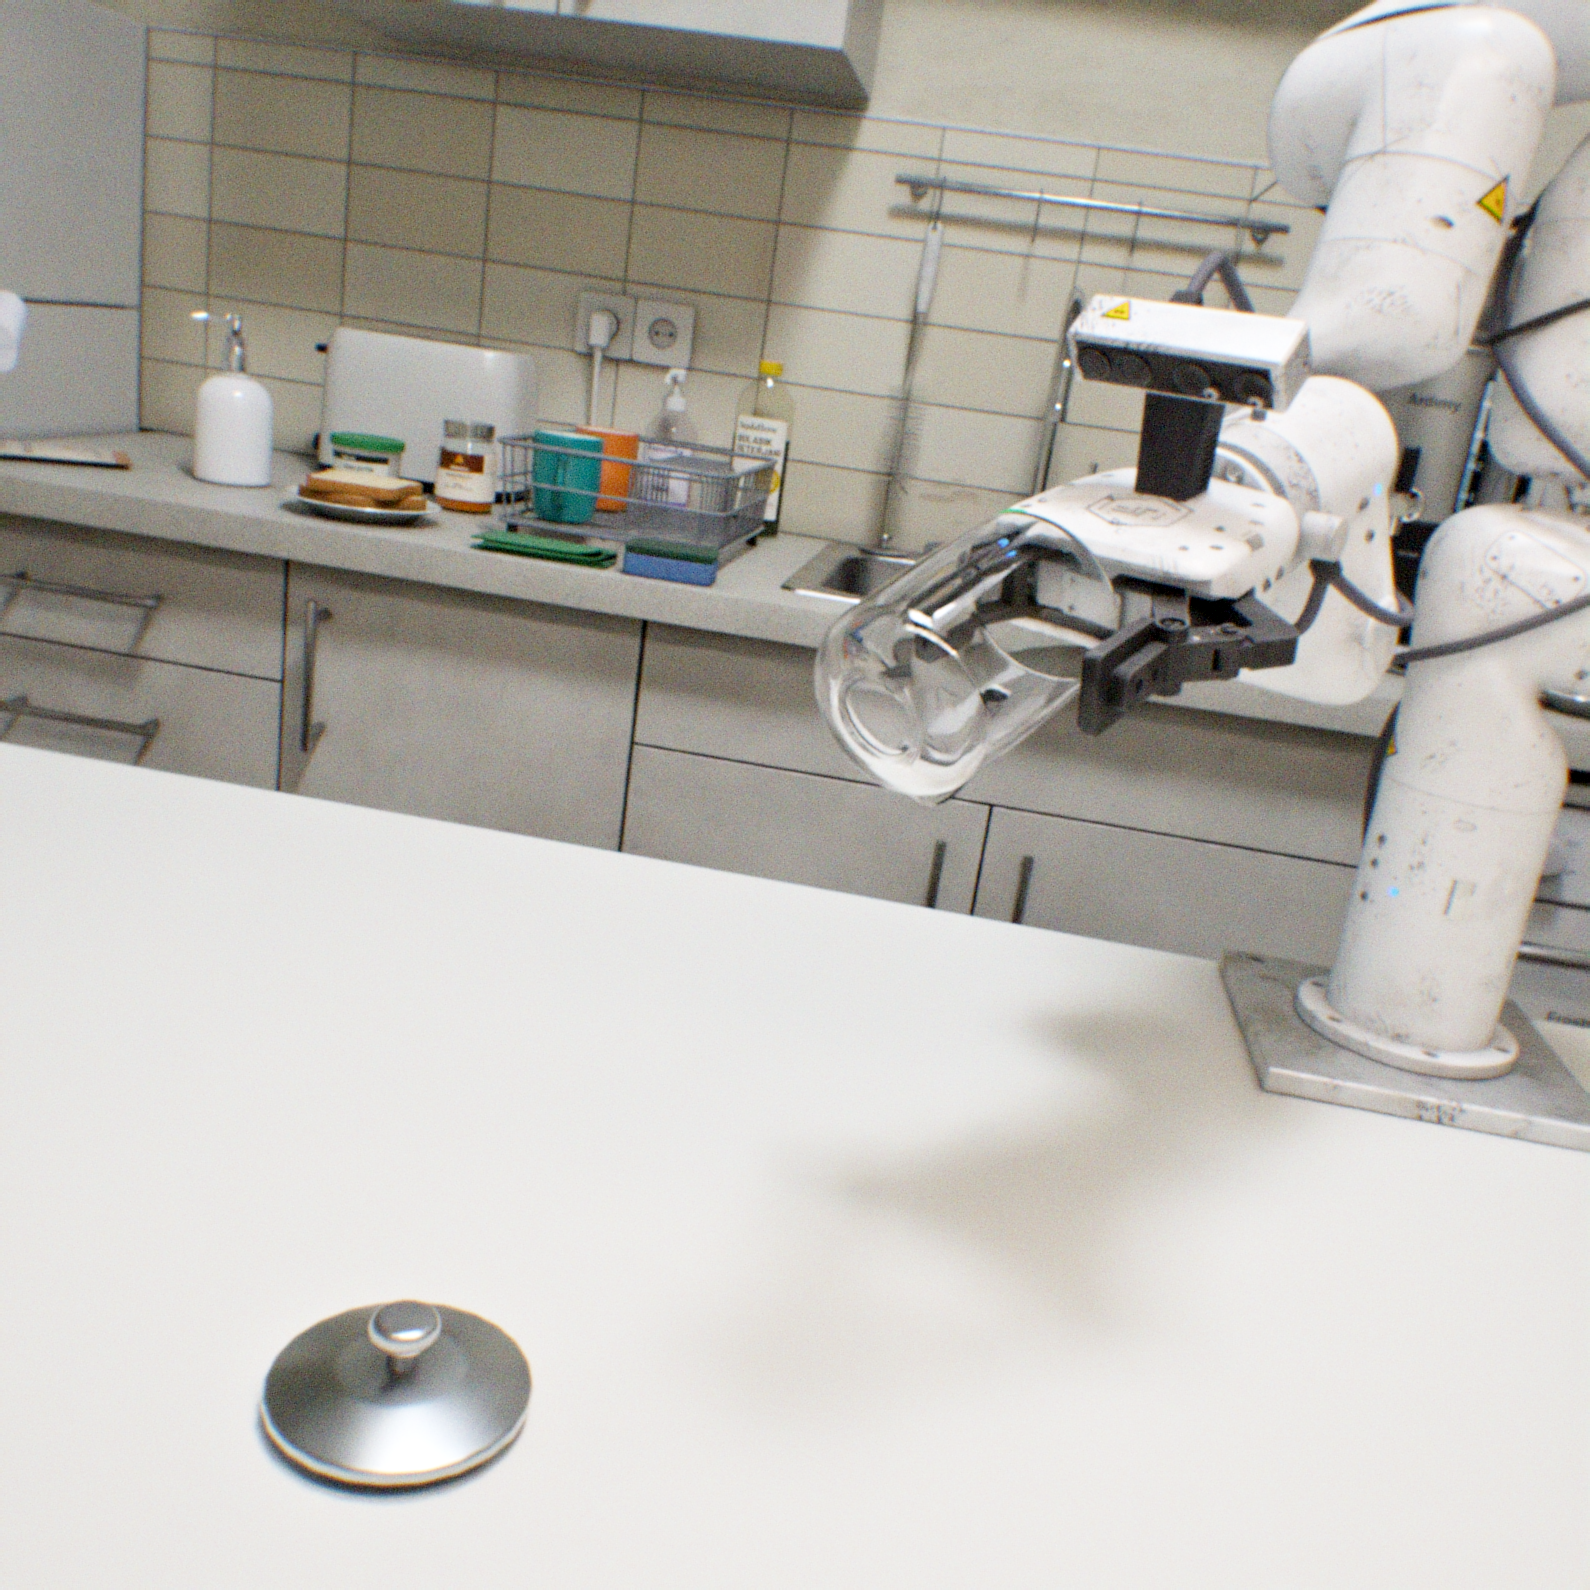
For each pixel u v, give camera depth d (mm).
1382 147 727
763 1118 748
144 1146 654
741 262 2079
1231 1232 708
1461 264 719
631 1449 519
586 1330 575
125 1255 582
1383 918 887
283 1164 655
